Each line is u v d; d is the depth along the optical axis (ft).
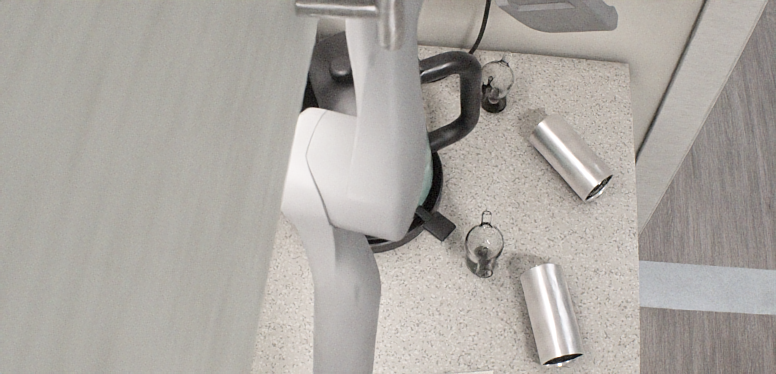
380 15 1.011
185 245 0.667
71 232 0.448
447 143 2.942
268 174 0.960
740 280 5.972
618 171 3.087
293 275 2.920
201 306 0.725
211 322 0.762
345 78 2.391
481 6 3.183
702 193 6.360
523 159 3.126
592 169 2.915
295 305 2.863
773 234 6.151
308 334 2.808
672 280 6.001
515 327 2.796
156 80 0.566
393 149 1.356
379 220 1.408
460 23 3.294
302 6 1.019
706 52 3.178
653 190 4.256
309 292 2.886
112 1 0.474
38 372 0.412
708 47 3.148
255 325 0.953
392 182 1.373
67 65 0.424
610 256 2.914
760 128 6.651
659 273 6.035
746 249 6.098
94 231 0.481
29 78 0.383
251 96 0.846
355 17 1.022
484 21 3.134
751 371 5.607
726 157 6.518
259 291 0.962
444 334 2.793
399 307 2.848
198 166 0.685
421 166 1.423
